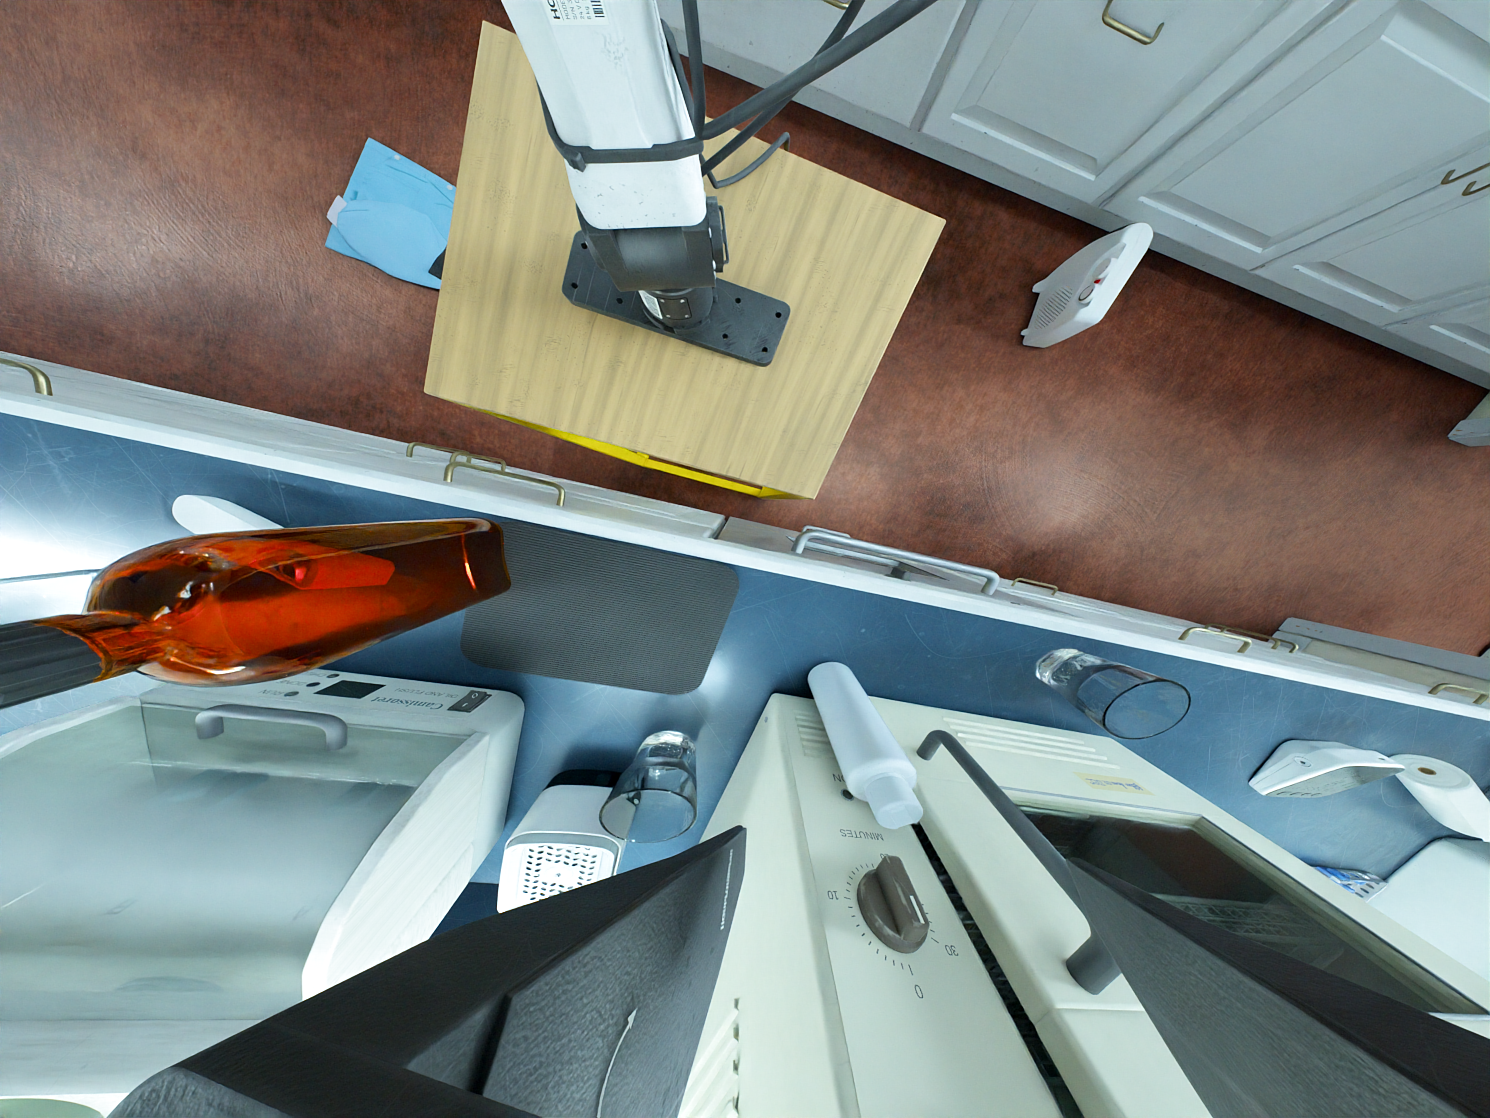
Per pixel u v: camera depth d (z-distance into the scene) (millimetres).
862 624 354
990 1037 137
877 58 693
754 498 1143
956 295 1011
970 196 942
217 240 851
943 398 1095
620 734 371
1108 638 383
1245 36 568
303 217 850
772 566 327
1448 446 1285
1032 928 167
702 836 404
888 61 694
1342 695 439
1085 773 316
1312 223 805
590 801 337
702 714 372
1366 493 1318
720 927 70
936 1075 124
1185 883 309
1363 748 474
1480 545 1435
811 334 333
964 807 236
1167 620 1031
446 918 382
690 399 342
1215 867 297
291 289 890
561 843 298
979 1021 141
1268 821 507
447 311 306
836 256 316
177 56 756
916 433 1121
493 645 325
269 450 270
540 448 1048
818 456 368
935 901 185
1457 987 192
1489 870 509
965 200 944
